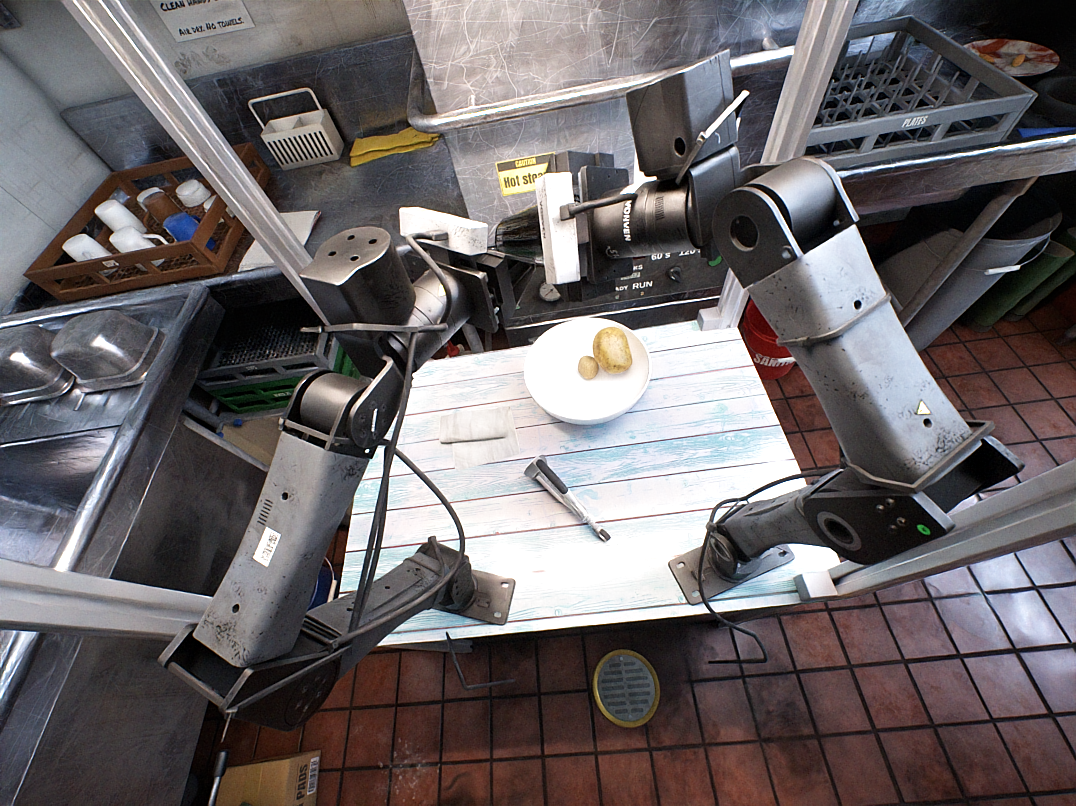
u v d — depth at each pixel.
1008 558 1.255
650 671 1.236
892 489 0.282
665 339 0.938
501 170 0.844
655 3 0.643
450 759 1.196
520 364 0.959
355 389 0.334
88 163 1.362
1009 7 1.218
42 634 0.591
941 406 0.272
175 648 0.314
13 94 1.180
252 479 1.036
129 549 0.734
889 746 1.078
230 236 1.152
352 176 1.281
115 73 1.234
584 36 0.672
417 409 0.934
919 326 1.510
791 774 1.078
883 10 1.209
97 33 0.438
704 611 0.653
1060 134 0.854
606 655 1.273
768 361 1.584
